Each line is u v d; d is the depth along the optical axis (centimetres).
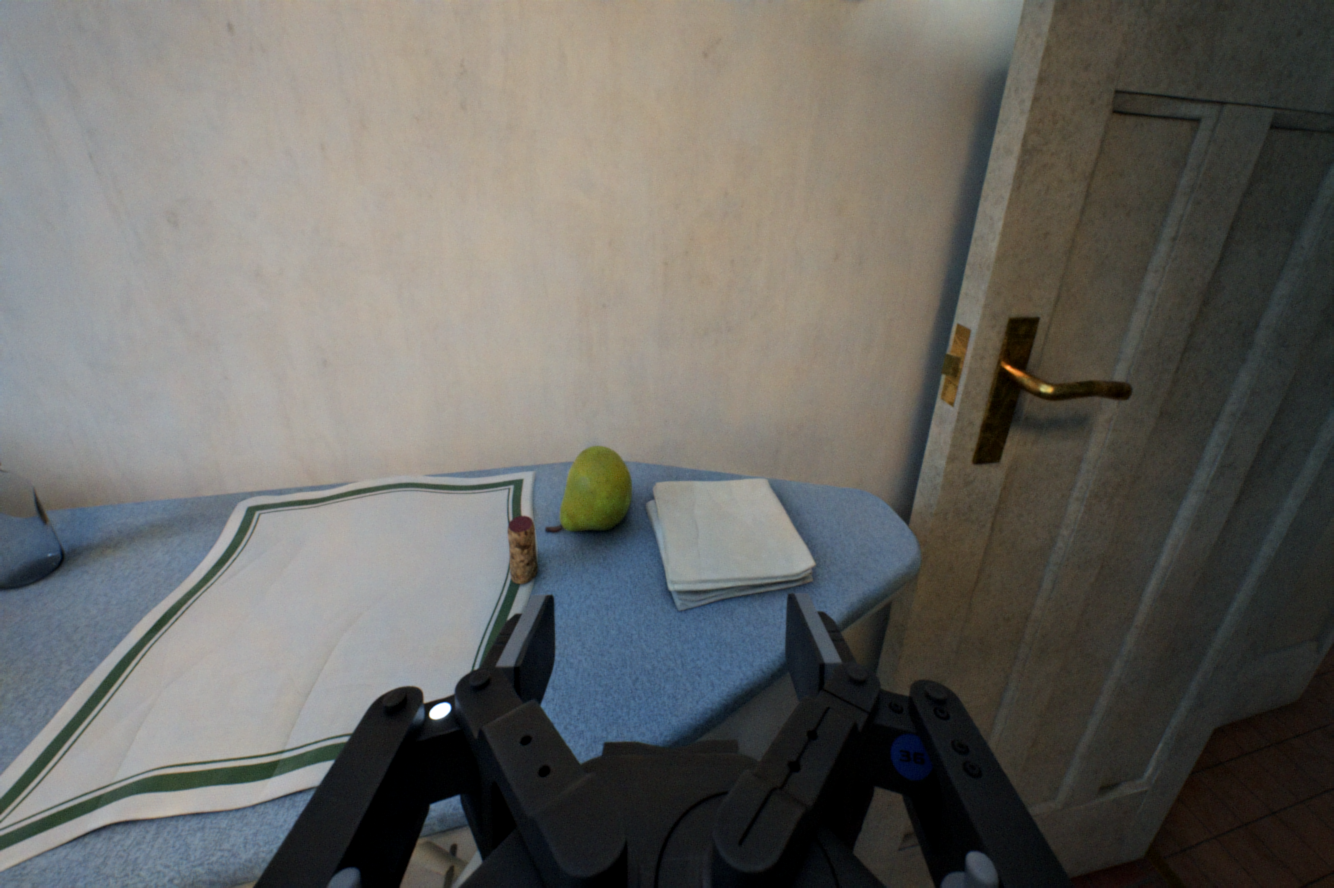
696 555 45.1
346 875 7.9
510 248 54.0
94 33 40.6
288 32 43.6
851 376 71.0
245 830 27.0
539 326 57.5
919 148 62.1
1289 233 60.9
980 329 55.1
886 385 73.1
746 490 54.0
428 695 33.9
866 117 59.1
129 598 39.4
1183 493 73.5
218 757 29.7
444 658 36.4
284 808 27.9
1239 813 121.3
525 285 55.6
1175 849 114.0
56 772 28.8
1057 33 45.8
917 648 71.3
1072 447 65.8
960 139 63.1
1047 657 78.5
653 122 53.4
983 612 73.6
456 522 49.1
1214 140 53.0
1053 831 98.6
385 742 10.3
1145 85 49.3
